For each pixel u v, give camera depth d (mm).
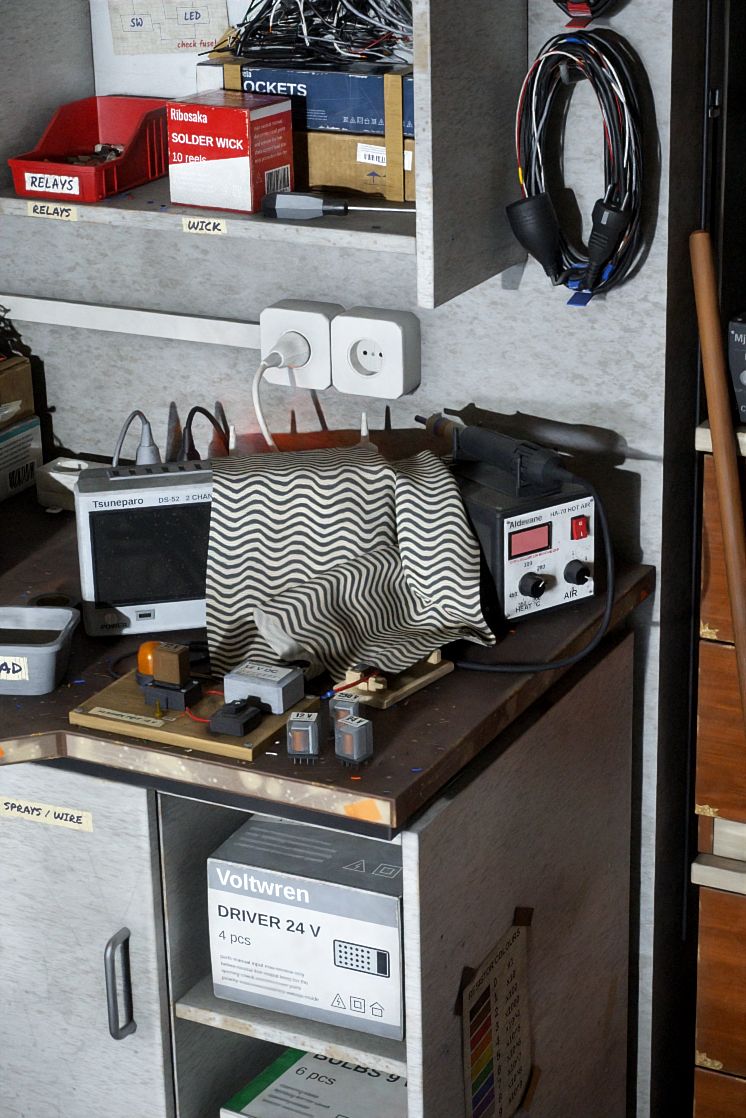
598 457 2501
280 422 2670
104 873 2250
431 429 2458
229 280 2640
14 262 2768
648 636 2543
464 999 2232
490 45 2309
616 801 2536
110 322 2711
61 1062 2358
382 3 2377
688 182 2416
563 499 2347
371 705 2192
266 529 2324
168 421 2740
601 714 2457
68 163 2523
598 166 2395
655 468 2475
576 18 2302
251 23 2443
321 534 2333
